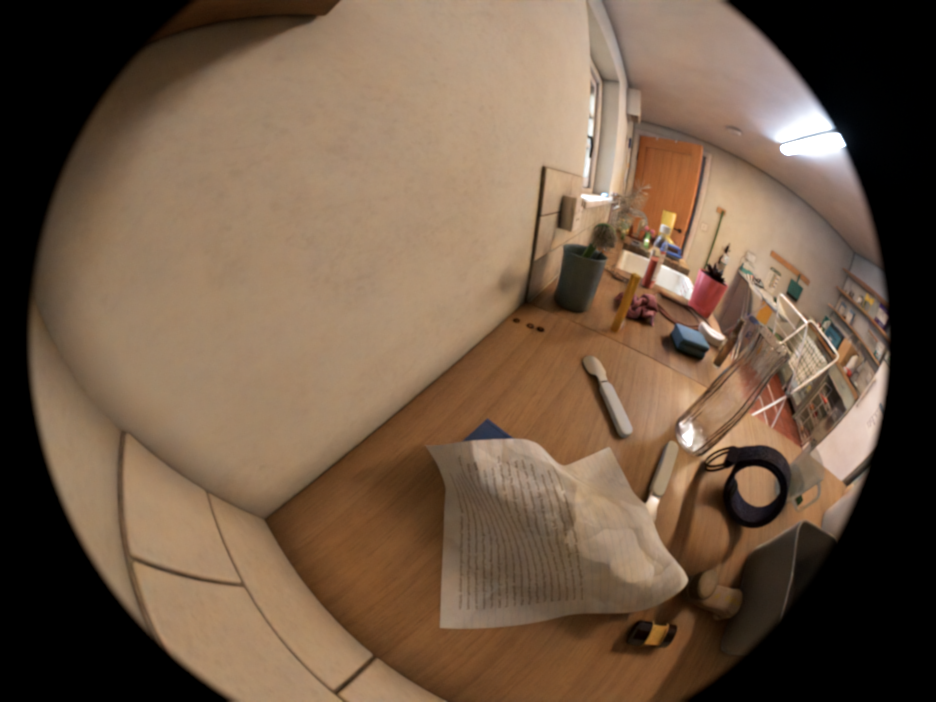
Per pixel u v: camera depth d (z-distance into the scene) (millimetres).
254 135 74
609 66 523
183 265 75
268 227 113
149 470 51
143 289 54
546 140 326
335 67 79
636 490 208
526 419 305
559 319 489
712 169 1222
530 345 423
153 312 64
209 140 53
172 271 69
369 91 109
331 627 85
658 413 292
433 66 125
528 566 154
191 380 96
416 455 265
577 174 524
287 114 81
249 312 124
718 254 1656
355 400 244
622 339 438
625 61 576
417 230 217
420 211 209
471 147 215
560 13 147
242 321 122
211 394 112
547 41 184
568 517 152
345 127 116
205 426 110
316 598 114
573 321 485
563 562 134
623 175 1637
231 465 133
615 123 839
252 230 105
